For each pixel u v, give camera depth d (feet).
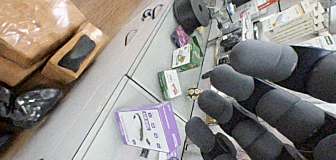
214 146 0.240
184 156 2.050
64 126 1.751
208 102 0.244
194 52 1.935
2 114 2.164
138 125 1.088
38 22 2.507
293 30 1.831
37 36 2.454
